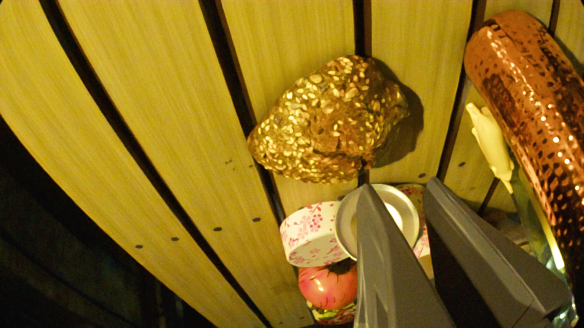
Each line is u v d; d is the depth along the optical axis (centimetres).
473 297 15.0
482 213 56.0
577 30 29.5
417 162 40.9
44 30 20.8
